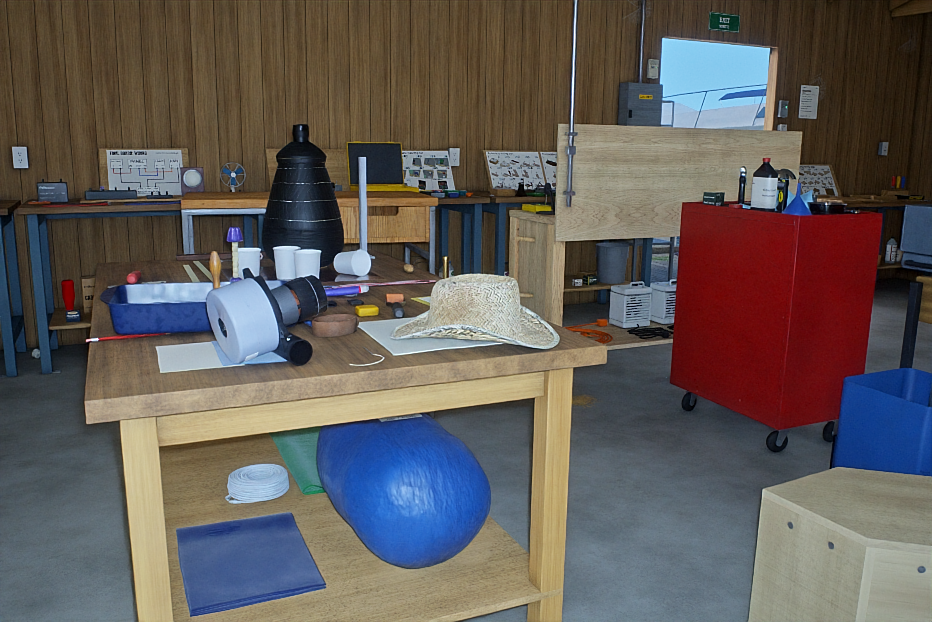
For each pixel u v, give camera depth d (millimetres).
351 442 1989
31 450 3106
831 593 1604
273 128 4984
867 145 7152
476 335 1573
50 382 3989
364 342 1658
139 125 4662
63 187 4282
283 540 1985
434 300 1674
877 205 6408
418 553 1805
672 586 2211
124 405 1286
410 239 3370
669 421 3553
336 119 5136
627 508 2692
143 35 4575
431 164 5370
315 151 2530
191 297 1910
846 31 6788
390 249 5461
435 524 1779
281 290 1499
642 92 5907
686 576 2263
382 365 1489
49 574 2214
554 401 1694
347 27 5049
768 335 3109
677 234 3690
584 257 6121
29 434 3276
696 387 3528
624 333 3922
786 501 1689
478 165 5609
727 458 3134
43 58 4387
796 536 1672
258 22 4823
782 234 3005
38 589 2137
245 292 1430
